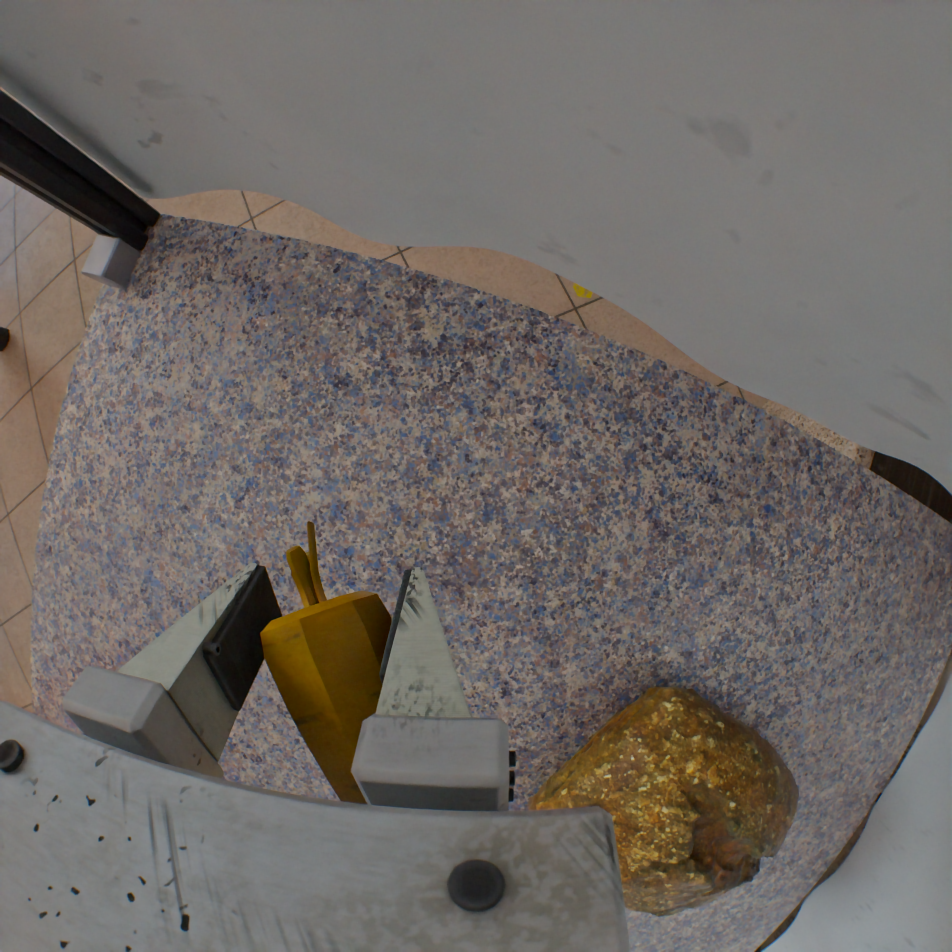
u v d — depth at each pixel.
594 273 0.225
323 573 0.252
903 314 0.108
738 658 0.251
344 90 0.119
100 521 0.254
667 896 0.170
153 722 0.061
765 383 0.225
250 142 0.179
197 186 0.239
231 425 0.251
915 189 0.067
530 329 0.248
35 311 1.018
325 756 0.087
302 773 0.257
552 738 0.254
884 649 0.250
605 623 0.252
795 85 0.067
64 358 1.021
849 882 0.233
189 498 0.252
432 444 0.250
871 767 0.253
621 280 0.217
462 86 0.119
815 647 0.251
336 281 0.248
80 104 0.133
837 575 0.249
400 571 0.252
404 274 0.248
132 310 0.250
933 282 0.086
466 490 0.250
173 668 0.074
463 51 0.102
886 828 0.228
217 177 0.230
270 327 0.249
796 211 0.106
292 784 0.257
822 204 0.096
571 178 0.156
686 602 0.251
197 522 0.253
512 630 0.252
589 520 0.250
